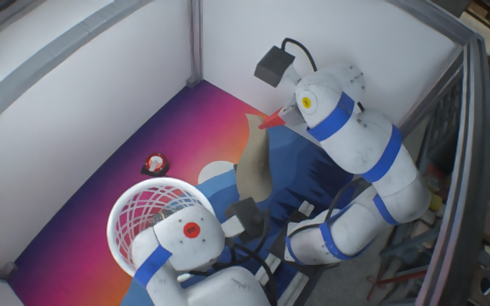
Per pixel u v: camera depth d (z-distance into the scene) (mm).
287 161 1098
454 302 201
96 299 766
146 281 298
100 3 628
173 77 1137
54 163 786
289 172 1074
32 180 727
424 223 1637
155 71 1010
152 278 298
